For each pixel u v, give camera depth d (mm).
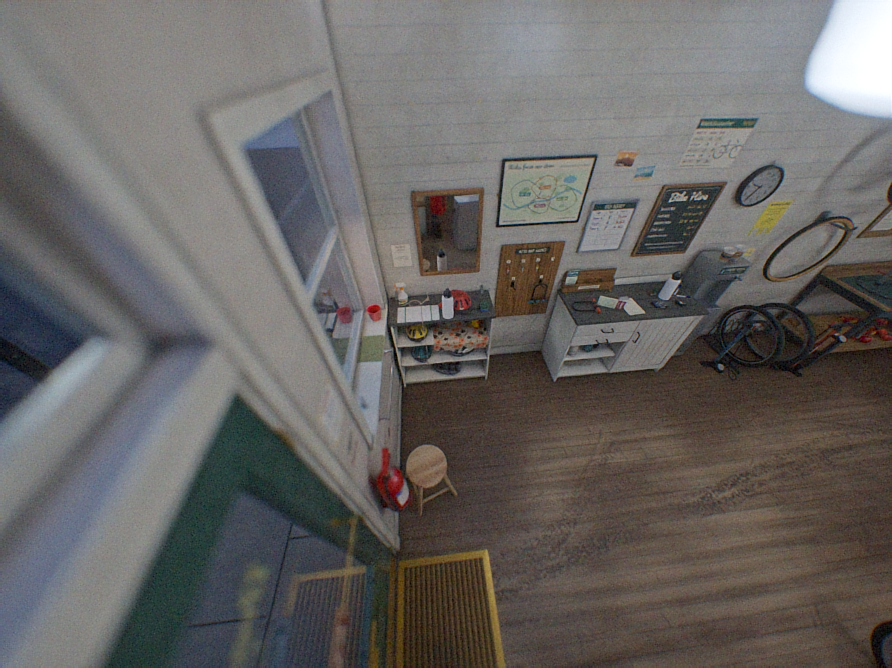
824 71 614
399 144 1828
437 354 2900
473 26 1495
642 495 2317
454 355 2872
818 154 2140
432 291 2660
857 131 2052
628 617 1829
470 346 2710
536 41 1559
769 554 2039
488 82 1660
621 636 1770
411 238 2277
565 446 2605
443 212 2147
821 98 1885
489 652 1729
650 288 2762
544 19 1504
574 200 2182
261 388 638
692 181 2188
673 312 2518
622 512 2236
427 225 2204
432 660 1710
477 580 1963
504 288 2695
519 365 3257
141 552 366
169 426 419
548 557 2048
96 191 345
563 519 2209
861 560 2005
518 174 2012
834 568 1978
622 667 1682
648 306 2579
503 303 2823
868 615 1813
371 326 2230
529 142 1894
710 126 1934
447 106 1718
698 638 1758
